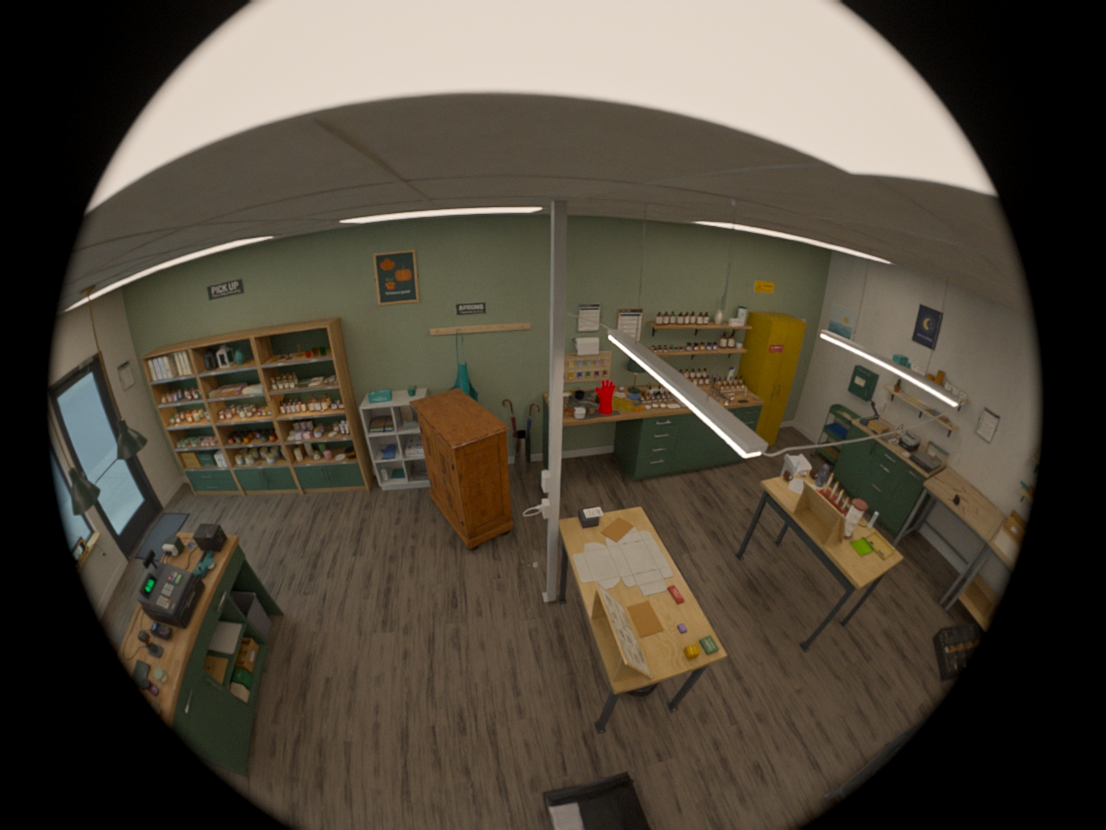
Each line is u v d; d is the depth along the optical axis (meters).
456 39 0.141
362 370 3.602
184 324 2.884
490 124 0.360
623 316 3.900
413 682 2.045
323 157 0.403
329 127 0.285
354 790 1.254
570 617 2.601
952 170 0.148
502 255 3.399
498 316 3.656
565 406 3.812
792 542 3.124
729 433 1.025
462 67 0.180
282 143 0.293
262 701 1.626
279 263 2.946
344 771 1.358
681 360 4.289
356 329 3.410
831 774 1.109
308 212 1.111
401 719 1.784
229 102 0.136
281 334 3.232
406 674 2.094
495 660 2.259
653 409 3.761
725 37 0.119
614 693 1.378
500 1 0.106
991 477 1.950
